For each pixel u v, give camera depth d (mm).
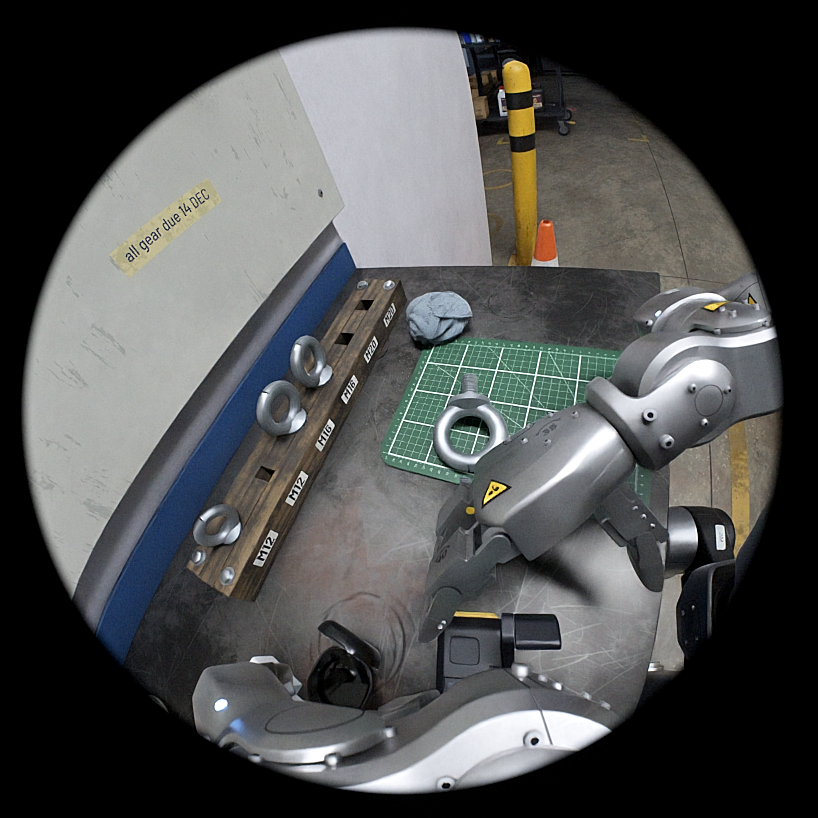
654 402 143
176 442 415
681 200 1830
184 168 315
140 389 326
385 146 714
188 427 428
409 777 52
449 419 381
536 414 385
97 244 259
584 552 296
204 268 366
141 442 334
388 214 779
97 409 289
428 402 439
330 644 312
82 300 259
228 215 378
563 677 247
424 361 481
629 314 430
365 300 537
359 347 475
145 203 290
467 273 573
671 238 1659
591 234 1849
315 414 426
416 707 137
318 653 310
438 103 907
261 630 336
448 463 366
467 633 223
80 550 281
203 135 322
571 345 429
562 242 1875
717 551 350
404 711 133
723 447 1031
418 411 435
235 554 346
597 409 167
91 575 325
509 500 160
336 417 444
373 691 279
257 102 368
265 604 352
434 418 422
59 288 237
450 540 194
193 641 346
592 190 2118
